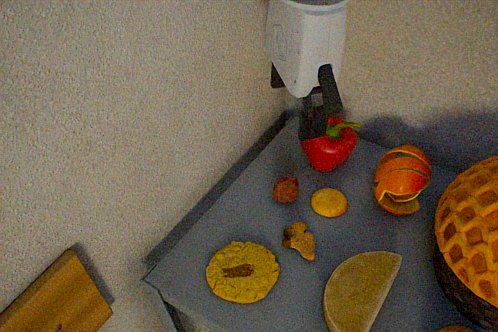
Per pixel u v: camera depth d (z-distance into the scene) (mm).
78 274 502
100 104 471
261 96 758
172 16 515
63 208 476
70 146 456
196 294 568
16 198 418
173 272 595
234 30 627
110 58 460
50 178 447
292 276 576
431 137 695
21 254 444
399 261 544
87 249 529
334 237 614
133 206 577
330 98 426
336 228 625
